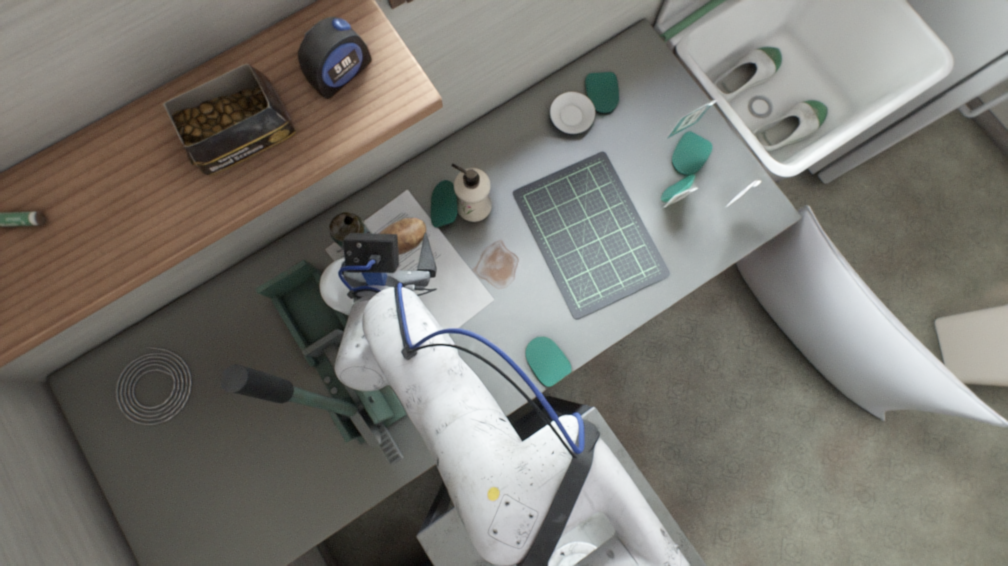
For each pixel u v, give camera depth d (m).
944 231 1.922
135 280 0.561
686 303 1.871
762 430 1.794
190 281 1.037
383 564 1.715
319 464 1.005
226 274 1.070
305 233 1.086
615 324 1.054
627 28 1.182
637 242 1.082
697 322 1.859
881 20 1.281
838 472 1.771
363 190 1.103
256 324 1.052
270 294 1.009
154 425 1.017
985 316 1.662
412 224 0.851
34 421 0.976
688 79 1.151
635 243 1.081
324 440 1.012
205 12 0.557
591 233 1.085
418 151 1.113
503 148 1.121
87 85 0.553
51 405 1.033
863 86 1.398
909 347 1.451
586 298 1.061
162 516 0.987
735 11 1.245
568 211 1.093
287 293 1.055
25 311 0.553
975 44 1.256
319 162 0.584
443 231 1.088
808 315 1.623
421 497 1.752
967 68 1.298
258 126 0.549
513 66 1.032
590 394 1.814
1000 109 1.908
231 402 1.025
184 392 1.025
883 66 1.330
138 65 0.566
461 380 0.543
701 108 0.956
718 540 1.732
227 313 1.056
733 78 1.448
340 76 0.574
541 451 0.453
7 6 0.450
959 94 1.346
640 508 0.439
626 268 1.072
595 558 0.459
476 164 1.114
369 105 0.596
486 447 0.476
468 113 1.094
